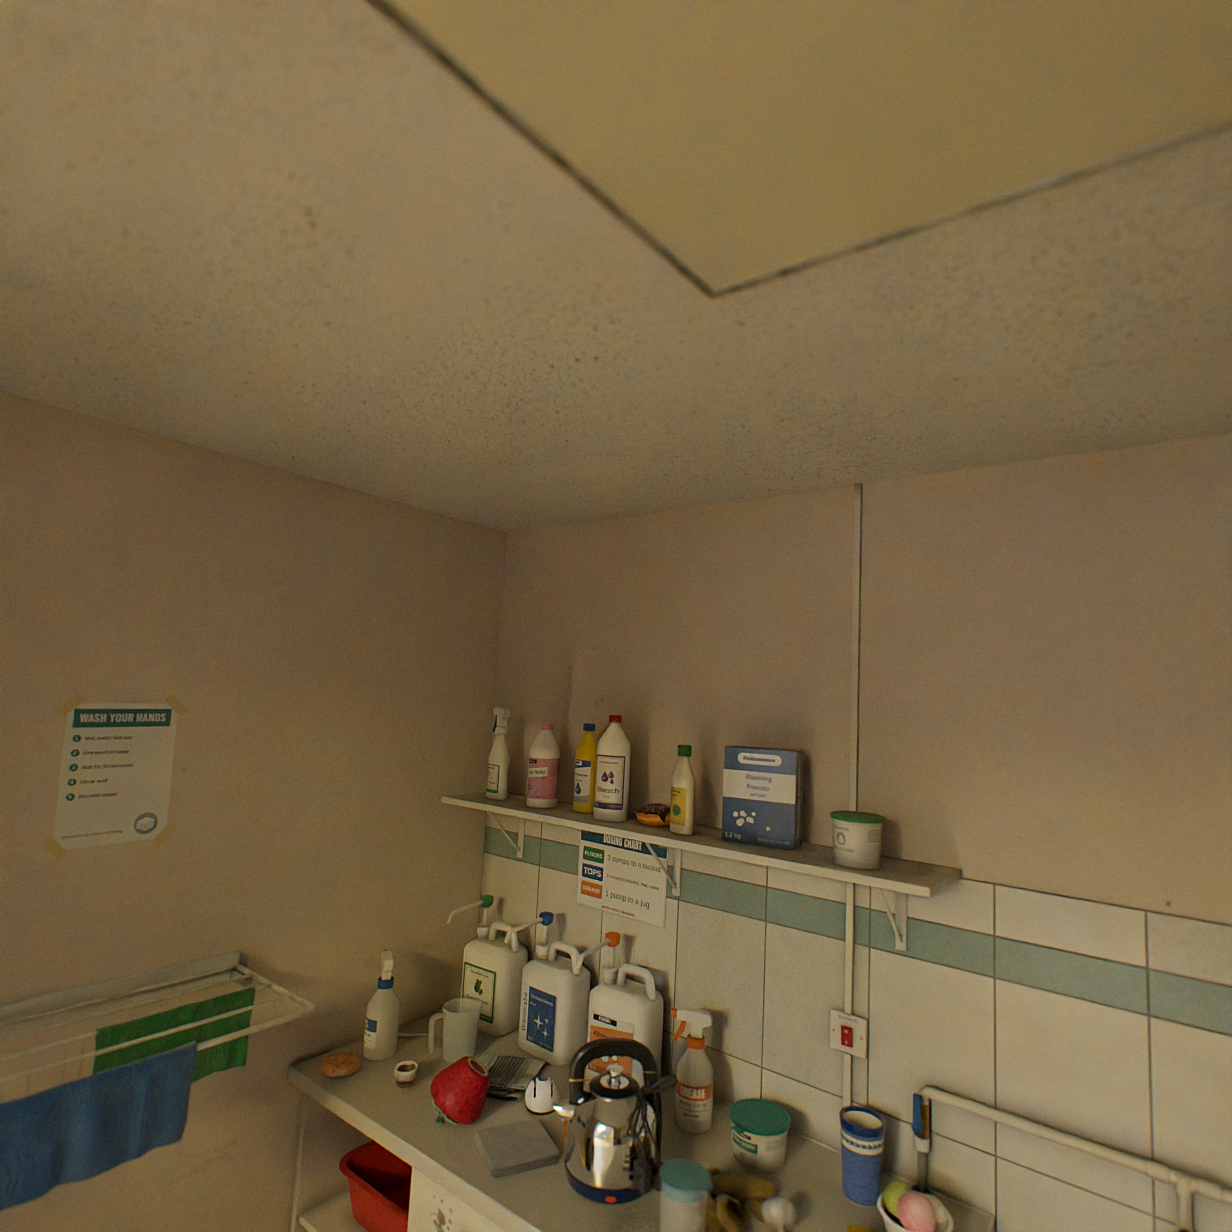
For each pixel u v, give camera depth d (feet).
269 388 4.524
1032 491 5.082
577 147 2.347
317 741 6.427
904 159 2.327
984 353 3.634
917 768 5.324
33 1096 3.832
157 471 5.493
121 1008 4.908
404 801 7.109
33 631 4.881
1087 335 3.416
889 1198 4.501
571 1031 6.381
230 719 5.856
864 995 5.333
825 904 5.583
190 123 2.386
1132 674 4.616
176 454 5.599
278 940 6.108
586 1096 4.828
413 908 7.155
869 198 2.513
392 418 4.926
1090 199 2.525
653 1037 5.983
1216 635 4.389
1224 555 4.411
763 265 2.926
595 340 3.703
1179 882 4.358
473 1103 5.318
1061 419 4.385
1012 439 4.740
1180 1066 4.236
